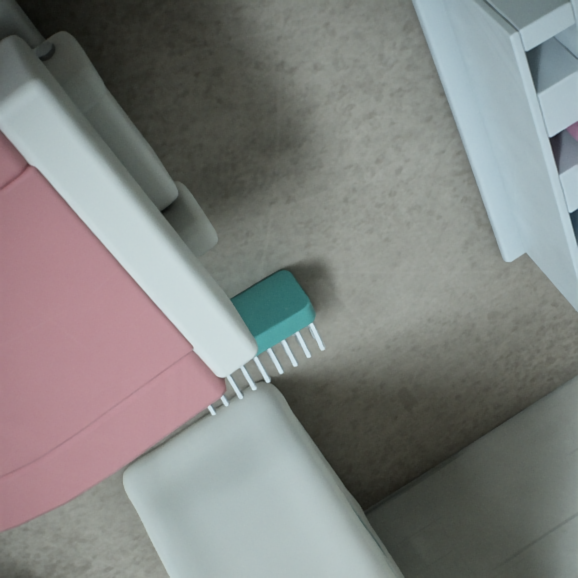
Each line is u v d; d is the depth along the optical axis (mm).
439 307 625
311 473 562
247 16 454
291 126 501
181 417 438
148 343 406
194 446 587
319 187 531
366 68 498
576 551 673
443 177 563
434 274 606
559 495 693
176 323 406
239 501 566
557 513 687
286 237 542
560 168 501
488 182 570
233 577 548
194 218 423
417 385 660
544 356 698
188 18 442
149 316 398
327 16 471
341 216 549
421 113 530
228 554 554
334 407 639
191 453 586
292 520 554
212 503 570
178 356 416
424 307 619
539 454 709
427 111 530
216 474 577
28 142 331
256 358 547
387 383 646
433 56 505
